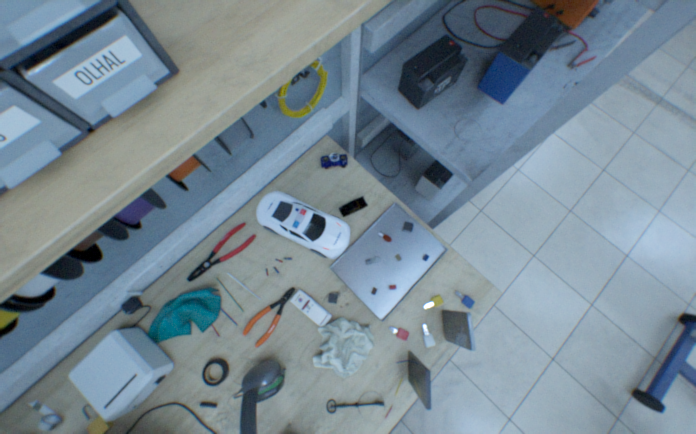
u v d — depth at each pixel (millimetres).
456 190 1188
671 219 1773
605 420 1465
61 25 154
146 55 217
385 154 1232
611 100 2015
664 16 284
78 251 390
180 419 673
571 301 1629
